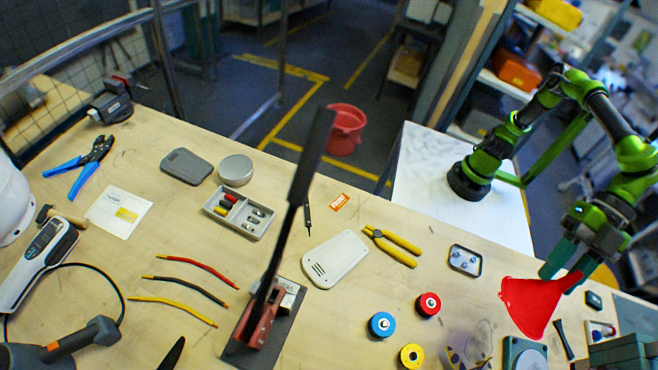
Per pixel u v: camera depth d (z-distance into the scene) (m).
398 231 0.599
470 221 0.817
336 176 1.866
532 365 0.412
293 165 0.657
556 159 2.878
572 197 2.439
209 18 1.807
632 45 2.766
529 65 1.332
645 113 2.420
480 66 1.230
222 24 2.991
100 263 0.390
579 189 2.589
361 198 0.637
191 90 2.167
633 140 0.269
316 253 0.508
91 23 1.444
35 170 0.451
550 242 1.922
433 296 0.485
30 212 0.379
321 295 0.470
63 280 0.344
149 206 0.492
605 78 3.329
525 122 0.615
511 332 0.486
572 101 4.245
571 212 0.318
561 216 2.178
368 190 1.847
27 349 0.193
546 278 0.321
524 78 1.262
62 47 0.467
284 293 0.413
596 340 0.478
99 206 0.456
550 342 0.481
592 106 0.359
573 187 2.576
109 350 0.308
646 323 0.551
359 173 1.931
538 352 0.431
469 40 1.154
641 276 1.646
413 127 1.083
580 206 0.304
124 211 0.466
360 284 0.500
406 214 0.636
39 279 0.324
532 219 2.048
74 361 0.271
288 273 0.483
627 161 0.260
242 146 0.661
